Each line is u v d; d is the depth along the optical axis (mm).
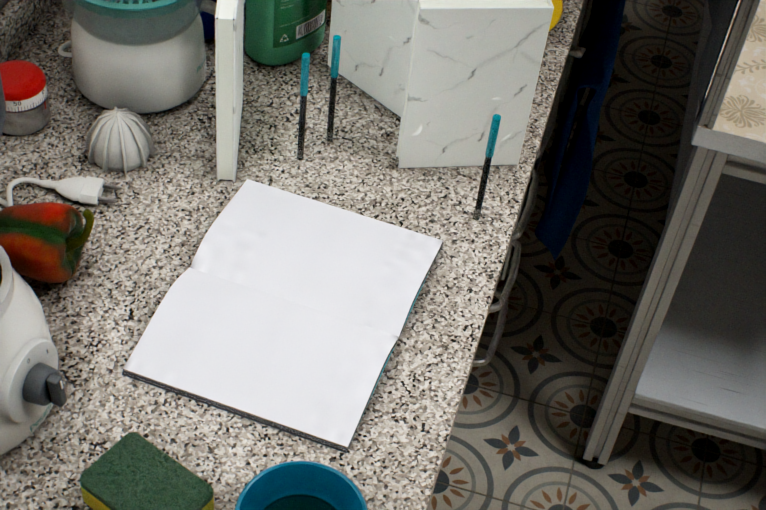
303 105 1274
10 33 1387
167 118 1357
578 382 2311
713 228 2291
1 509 1010
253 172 1311
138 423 1081
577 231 2586
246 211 1253
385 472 1070
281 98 1398
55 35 1438
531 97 1289
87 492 1003
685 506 2145
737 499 2165
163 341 1131
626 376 2000
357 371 1123
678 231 1756
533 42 1235
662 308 1858
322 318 1169
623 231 2600
